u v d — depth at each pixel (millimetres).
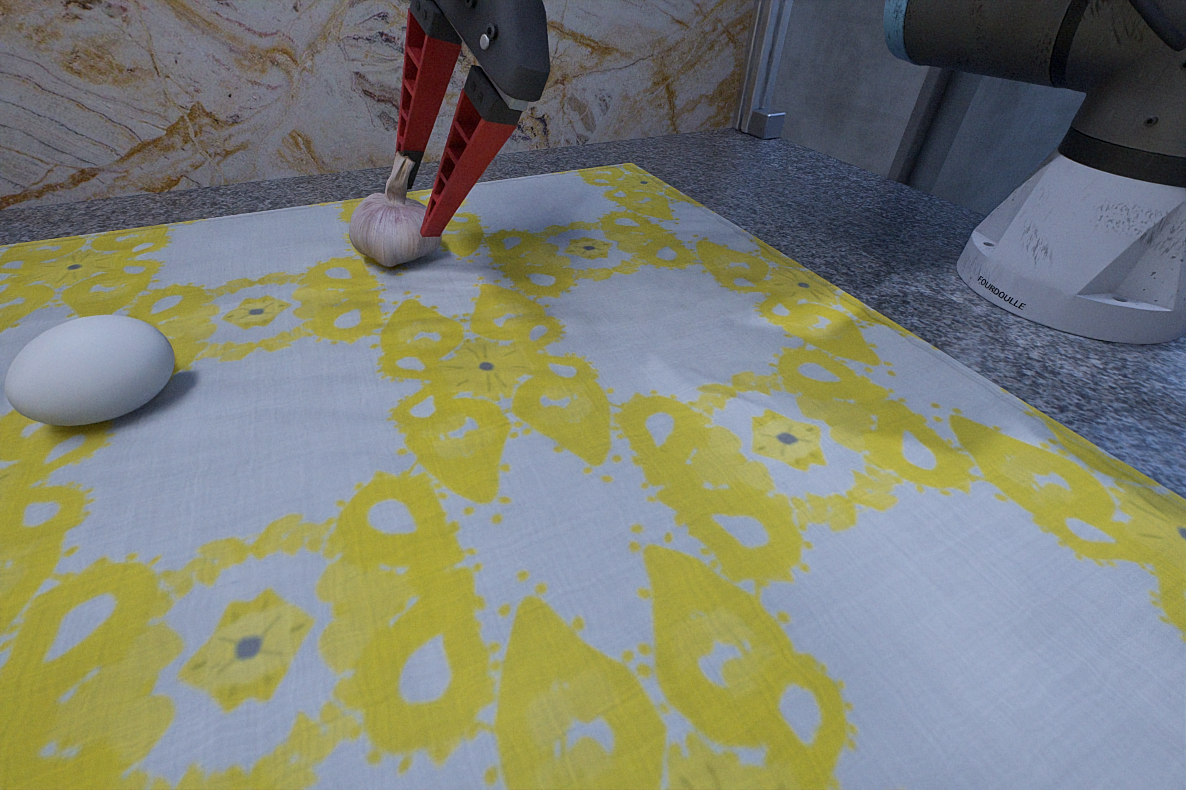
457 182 285
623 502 201
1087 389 263
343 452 218
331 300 310
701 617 167
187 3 379
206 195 435
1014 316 316
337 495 201
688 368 267
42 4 350
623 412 241
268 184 458
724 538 190
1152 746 142
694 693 150
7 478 203
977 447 229
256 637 159
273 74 424
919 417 243
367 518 193
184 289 316
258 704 145
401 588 172
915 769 137
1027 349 289
